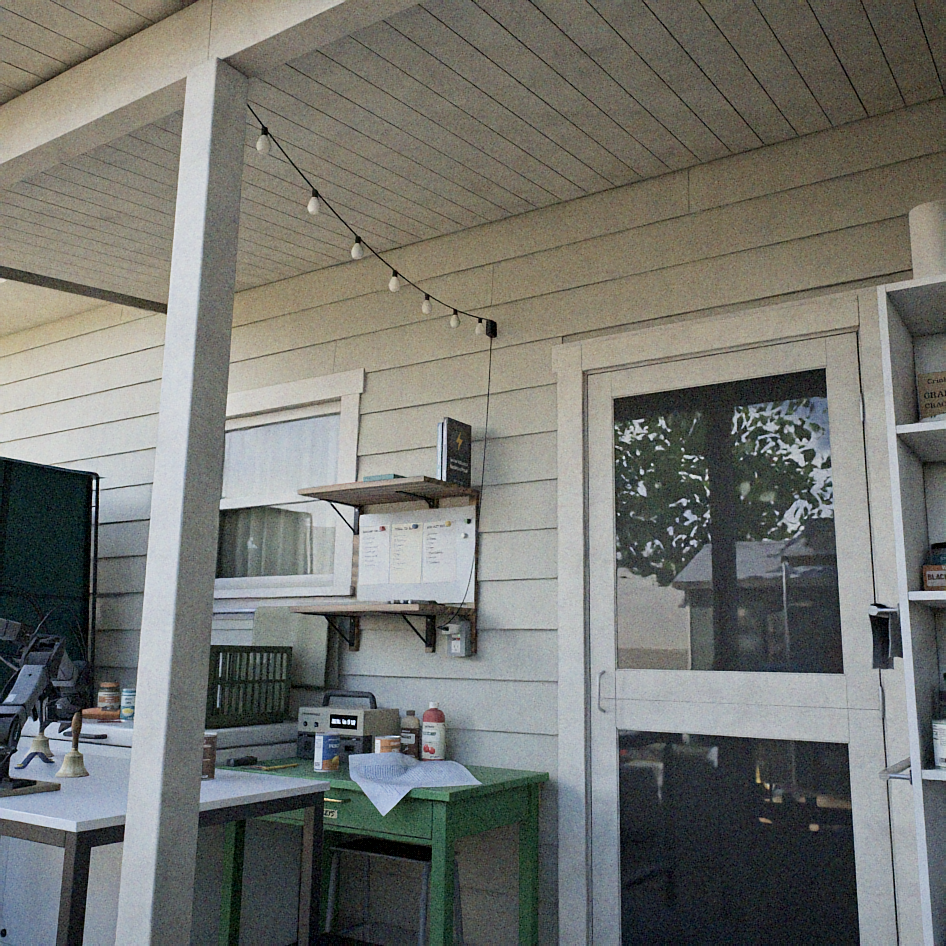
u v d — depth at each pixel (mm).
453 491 3197
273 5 1830
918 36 2299
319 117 2551
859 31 2261
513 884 2957
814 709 2554
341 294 3815
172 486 1726
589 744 2895
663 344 2967
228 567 4133
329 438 3954
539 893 2903
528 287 3316
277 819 2819
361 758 2746
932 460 2444
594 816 2845
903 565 2100
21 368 5044
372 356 3669
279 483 4059
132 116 2101
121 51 2101
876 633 2209
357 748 3068
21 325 5038
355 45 2202
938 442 2240
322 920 3223
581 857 2826
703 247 2973
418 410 3504
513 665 3091
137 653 4131
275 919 3175
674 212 3049
